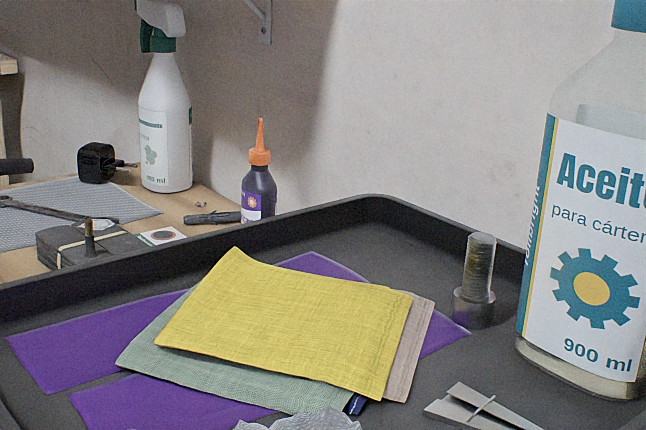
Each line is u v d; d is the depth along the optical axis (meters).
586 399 0.466
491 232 0.679
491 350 0.516
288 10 0.838
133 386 0.458
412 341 0.515
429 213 0.669
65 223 0.869
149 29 0.962
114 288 0.560
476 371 0.491
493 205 0.671
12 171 1.366
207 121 1.015
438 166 0.712
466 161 0.685
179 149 0.965
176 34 0.912
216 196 0.977
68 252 0.724
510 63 0.628
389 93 0.743
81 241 0.746
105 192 0.970
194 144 1.054
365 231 0.706
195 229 0.872
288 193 0.906
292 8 0.832
